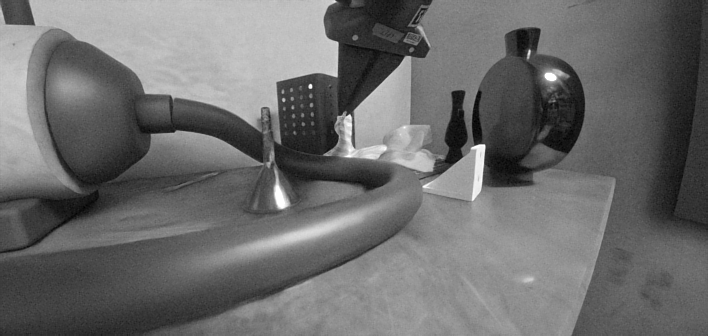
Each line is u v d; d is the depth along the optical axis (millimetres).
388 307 98
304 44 503
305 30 500
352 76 263
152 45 350
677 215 261
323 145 366
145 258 79
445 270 123
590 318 385
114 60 187
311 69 522
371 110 644
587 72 366
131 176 357
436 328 86
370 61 257
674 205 284
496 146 313
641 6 289
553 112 226
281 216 117
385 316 94
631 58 312
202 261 85
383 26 199
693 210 244
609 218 359
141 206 228
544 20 409
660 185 298
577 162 394
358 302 102
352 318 93
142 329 75
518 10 445
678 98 270
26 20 150
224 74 420
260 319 92
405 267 127
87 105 153
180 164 398
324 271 125
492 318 89
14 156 122
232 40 419
